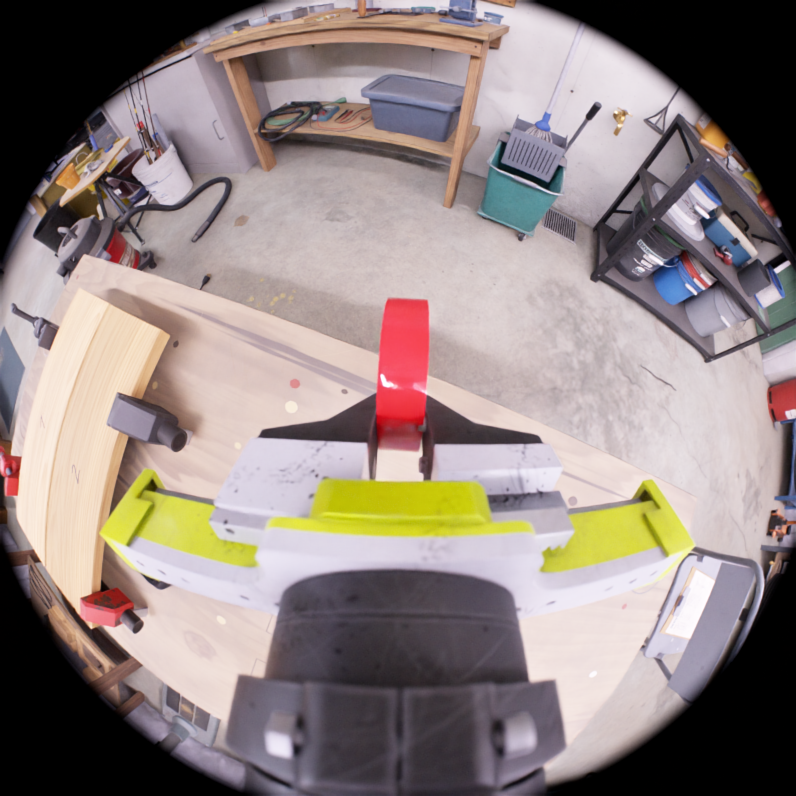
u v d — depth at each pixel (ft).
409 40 1.533
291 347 1.081
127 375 0.814
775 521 2.816
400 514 0.170
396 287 3.809
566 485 0.998
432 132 3.029
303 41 1.612
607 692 0.776
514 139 2.882
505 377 3.599
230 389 1.045
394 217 4.065
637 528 0.223
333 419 0.354
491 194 3.371
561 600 0.200
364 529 0.168
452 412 0.391
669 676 1.137
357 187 4.206
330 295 3.773
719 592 1.090
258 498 0.221
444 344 3.664
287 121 3.225
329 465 0.260
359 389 1.054
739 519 3.160
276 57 2.502
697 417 3.559
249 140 3.862
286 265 3.869
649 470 3.385
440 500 0.180
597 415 3.529
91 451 0.753
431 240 3.983
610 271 3.714
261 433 0.308
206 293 1.128
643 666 2.666
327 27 1.380
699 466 3.392
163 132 2.819
